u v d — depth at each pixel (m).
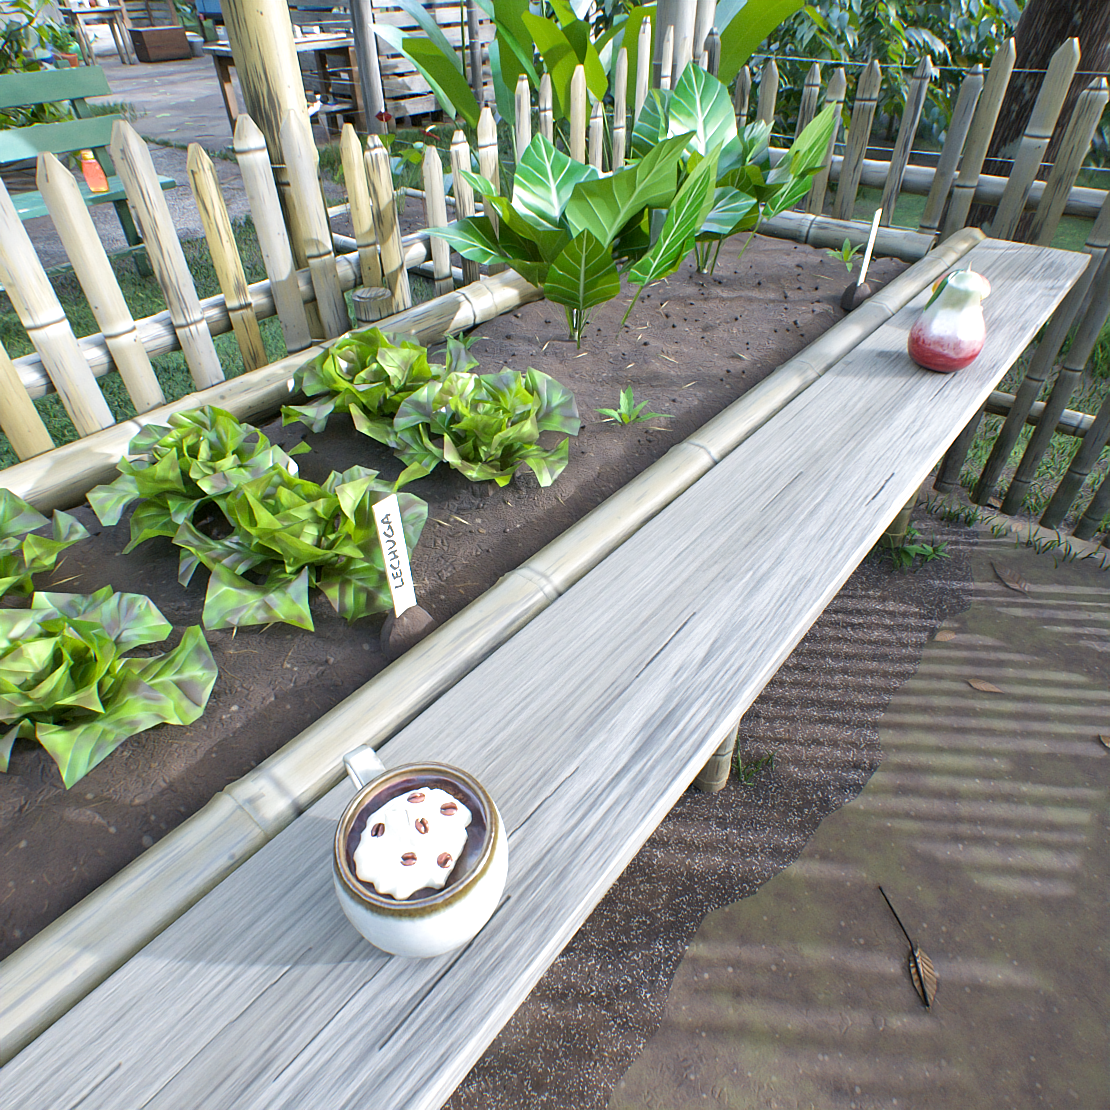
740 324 1.272
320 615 0.723
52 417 2.463
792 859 1.237
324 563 0.745
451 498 0.876
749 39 2.294
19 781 0.580
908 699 1.496
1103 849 1.239
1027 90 2.750
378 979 0.432
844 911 1.166
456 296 1.312
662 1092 0.986
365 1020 0.415
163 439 0.821
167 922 0.475
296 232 1.261
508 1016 0.434
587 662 0.623
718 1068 1.005
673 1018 1.055
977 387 1.001
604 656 0.628
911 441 0.894
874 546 1.882
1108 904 1.168
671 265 1.101
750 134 1.440
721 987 1.085
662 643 0.638
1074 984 1.079
